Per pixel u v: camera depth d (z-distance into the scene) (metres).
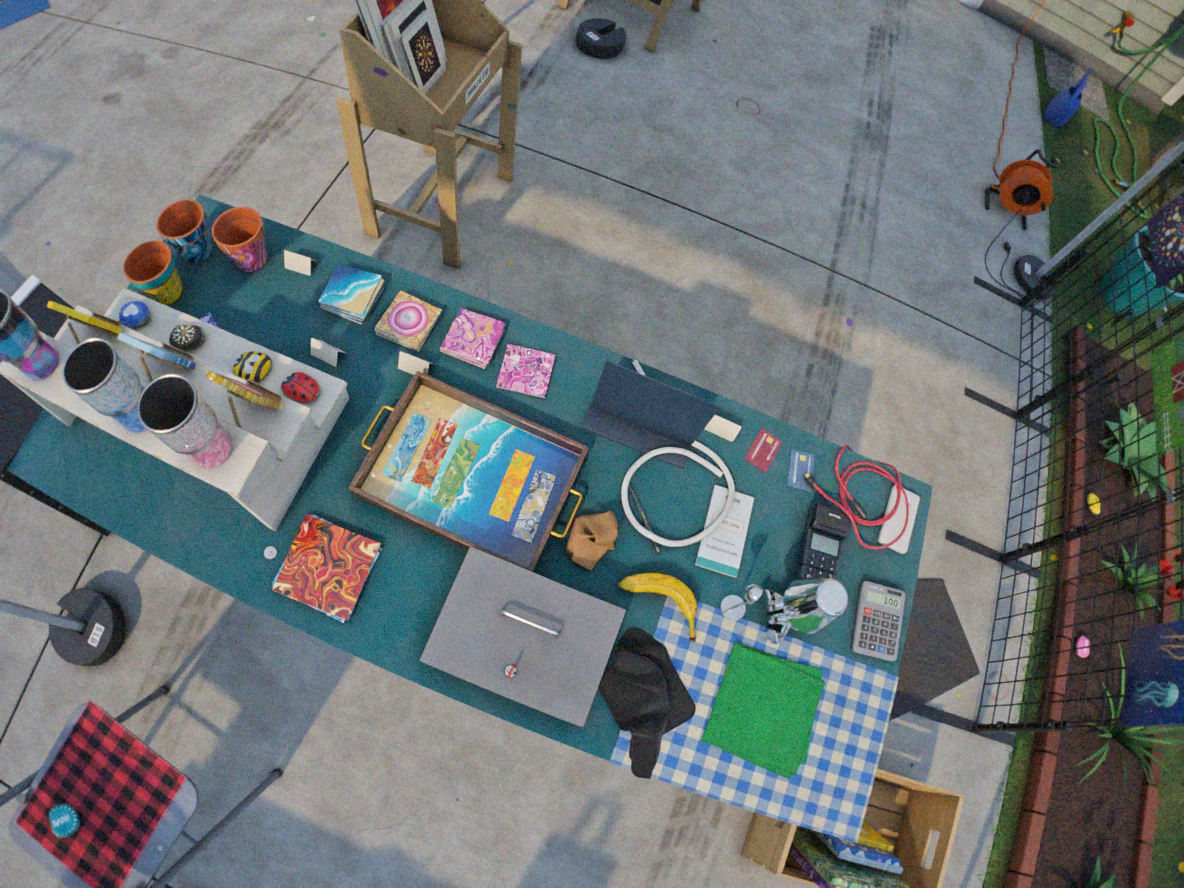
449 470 1.265
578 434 1.340
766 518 1.328
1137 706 1.322
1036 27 3.552
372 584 1.178
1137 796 1.887
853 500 1.360
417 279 1.423
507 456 1.293
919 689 1.982
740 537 1.298
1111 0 3.186
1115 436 2.438
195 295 1.339
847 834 1.116
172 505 1.174
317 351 1.314
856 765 1.167
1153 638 1.358
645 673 1.167
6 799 1.105
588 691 1.076
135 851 1.159
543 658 1.087
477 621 1.094
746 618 1.248
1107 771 1.911
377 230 2.281
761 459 1.374
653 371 1.416
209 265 1.370
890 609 1.273
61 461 1.167
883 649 1.243
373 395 1.312
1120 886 1.762
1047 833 1.812
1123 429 2.354
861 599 1.274
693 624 1.212
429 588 1.190
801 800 1.132
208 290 1.348
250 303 1.350
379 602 1.168
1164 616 2.132
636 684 1.153
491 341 1.364
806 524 1.324
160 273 1.221
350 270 1.374
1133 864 1.790
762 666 1.209
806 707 1.190
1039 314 2.653
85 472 1.168
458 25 1.908
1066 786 1.877
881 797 1.835
